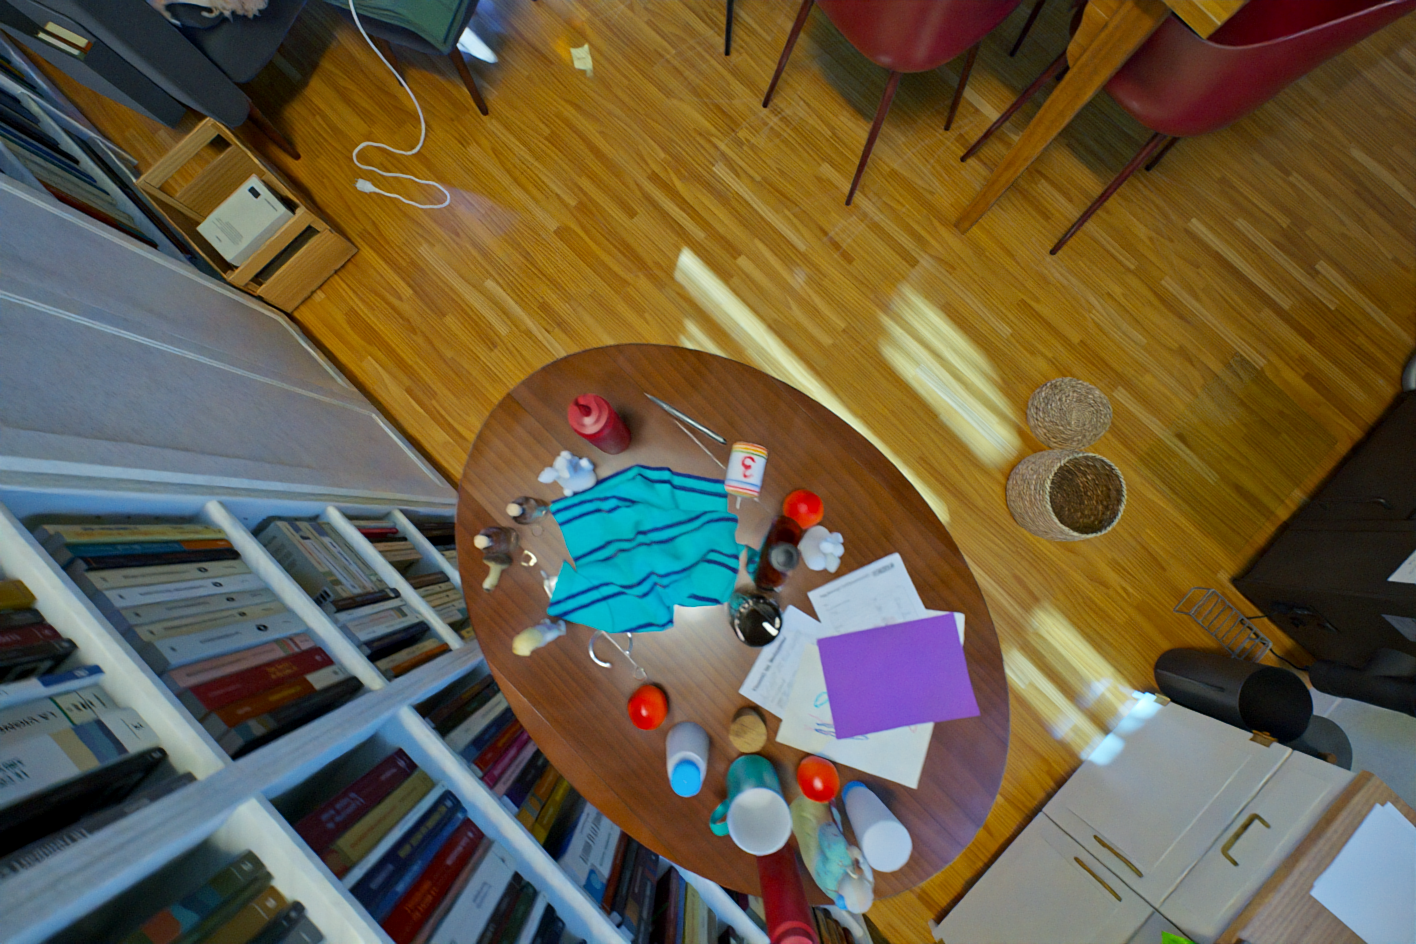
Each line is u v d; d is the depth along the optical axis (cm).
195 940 37.3
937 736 73.0
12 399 56.0
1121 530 150.3
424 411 154.5
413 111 162.5
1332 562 126.6
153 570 58.0
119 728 43.3
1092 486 148.7
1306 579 128.4
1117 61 98.2
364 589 85.2
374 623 80.1
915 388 154.2
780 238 158.3
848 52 163.3
